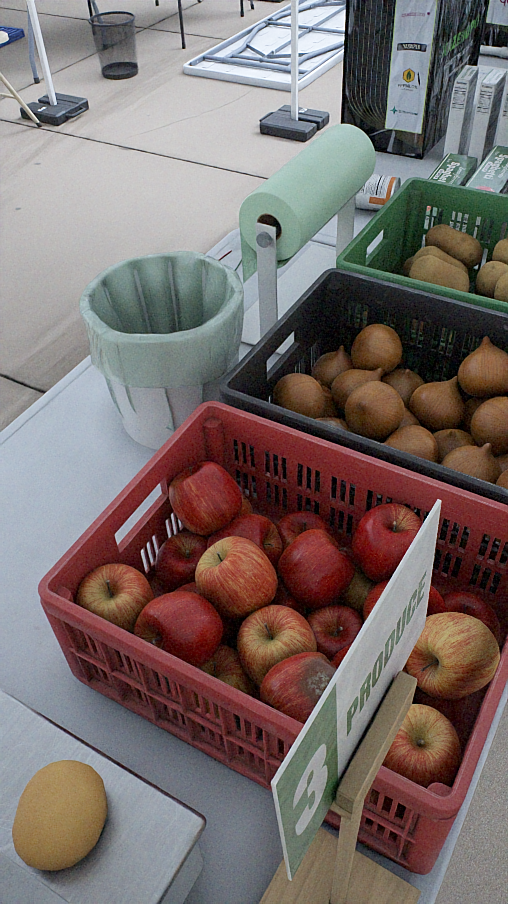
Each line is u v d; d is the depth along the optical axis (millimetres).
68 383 1132
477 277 1137
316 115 3566
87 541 700
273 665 662
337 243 1323
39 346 2436
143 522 791
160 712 719
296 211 1006
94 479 987
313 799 305
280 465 834
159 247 2854
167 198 3140
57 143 3597
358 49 1546
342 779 335
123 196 3171
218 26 4818
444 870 643
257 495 897
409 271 1226
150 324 1065
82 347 2422
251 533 768
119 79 4188
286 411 815
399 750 575
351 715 316
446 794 540
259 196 1016
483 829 1342
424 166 1604
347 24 1527
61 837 528
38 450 1031
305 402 911
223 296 1002
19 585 871
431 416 934
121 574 701
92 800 549
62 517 942
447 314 962
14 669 794
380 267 1198
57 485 982
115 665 695
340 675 276
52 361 2376
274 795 254
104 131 3677
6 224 3038
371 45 1528
